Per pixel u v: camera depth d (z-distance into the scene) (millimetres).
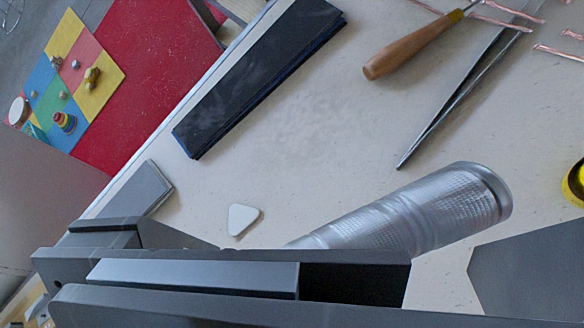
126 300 62
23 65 2464
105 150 1720
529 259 84
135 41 1651
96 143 1777
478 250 112
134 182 517
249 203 404
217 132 433
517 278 89
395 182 309
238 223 406
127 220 94
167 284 62
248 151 412
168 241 110
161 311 56
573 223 70
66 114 1872
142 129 1554
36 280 708
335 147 346
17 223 881
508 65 268
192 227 456
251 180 405
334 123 349
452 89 289
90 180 1421
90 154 1802
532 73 258
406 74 312
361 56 339
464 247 274
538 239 81
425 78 302
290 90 384
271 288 52
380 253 50
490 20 273
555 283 74
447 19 286
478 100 277
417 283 291
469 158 277
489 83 274
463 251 274
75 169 1388
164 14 1535
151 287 64
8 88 2599
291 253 57
